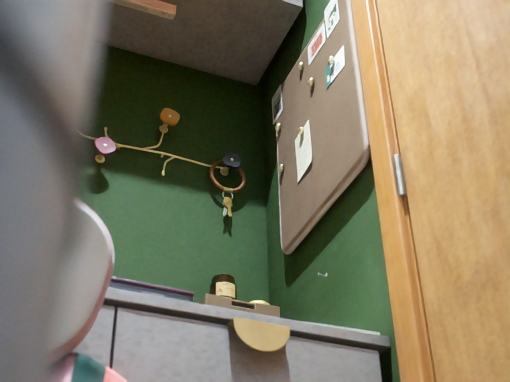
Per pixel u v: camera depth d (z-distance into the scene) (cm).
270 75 220.1
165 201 189.3
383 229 137.6
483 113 119.7
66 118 18.8
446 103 130.3
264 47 211.5
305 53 190.4
